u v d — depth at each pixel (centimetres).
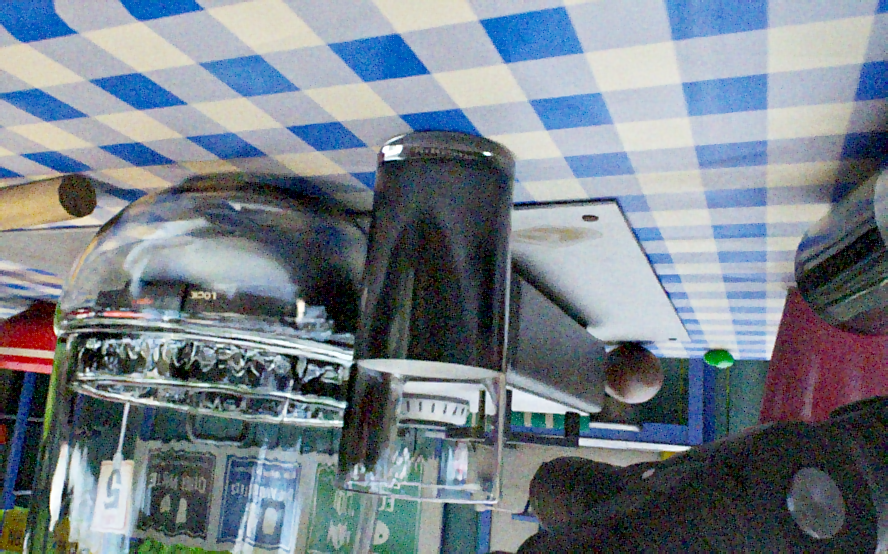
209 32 23.1
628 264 44.4
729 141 27.7
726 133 27.0
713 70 22.9
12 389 336.1
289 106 27.7
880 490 7.9
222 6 21.6
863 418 8.6
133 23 22.9
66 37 24.1
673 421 226.1
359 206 38.9
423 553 238.9
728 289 50.2
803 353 44.8
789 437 7.7
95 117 30.3
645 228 38.7
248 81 26.0
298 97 26.9
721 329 64.4
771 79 23.1
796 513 7.3
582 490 12.3
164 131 31.1
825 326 44.3
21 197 37.5
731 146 28.1
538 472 13.0
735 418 219.8
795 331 46.0
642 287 49.8
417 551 239.8
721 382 223.2
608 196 34.4
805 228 36.7
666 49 21.9
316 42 23.1
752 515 7.1
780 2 19.3
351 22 21.8
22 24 23.8
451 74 24.3
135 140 32.4
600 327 66.1
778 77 23.0
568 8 20.3
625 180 32.2
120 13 22.5
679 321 60.5
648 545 6.6
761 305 54.1
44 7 23.1
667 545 6.7
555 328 49.9
